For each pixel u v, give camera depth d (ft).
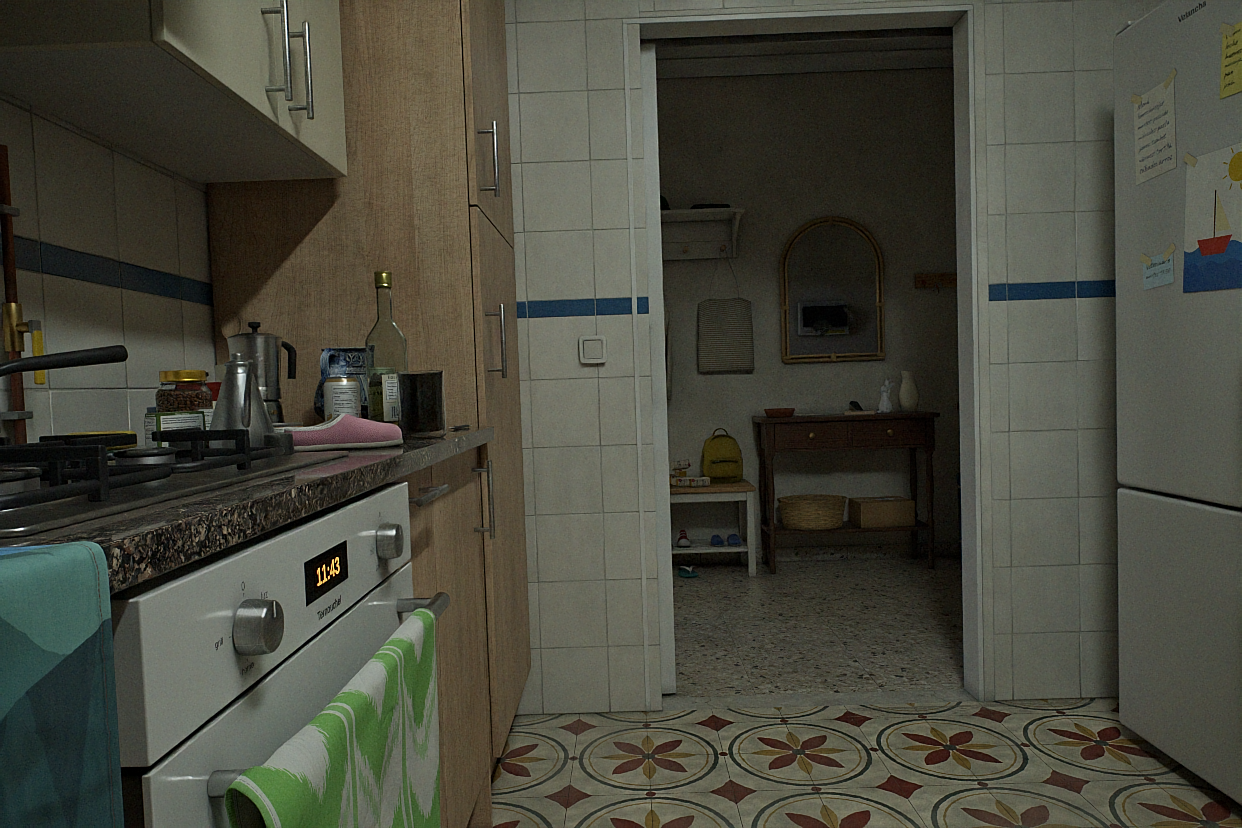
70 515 1.757
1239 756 5.712
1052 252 7.850
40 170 4.256
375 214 5.914
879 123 14.265
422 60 5.863
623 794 6.460
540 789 6.588
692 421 14.525
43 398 4.221
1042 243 7.847
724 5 7.781
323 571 2.526
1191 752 6.207
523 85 7.834
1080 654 8.022
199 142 4.868
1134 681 6.886
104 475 1.996
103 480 1.992
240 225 5.928
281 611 2.057
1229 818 5.815
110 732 1.472
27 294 4.133
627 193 7.868
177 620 1.716
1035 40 7.765
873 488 14.543
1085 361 7.895
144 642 1.597
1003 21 7.767
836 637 10.196
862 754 7.002
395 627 3.278
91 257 4.641
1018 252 7.854
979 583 7.983
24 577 1.285
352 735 2.150
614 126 7.842
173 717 1.688
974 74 7.793
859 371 14.456
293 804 1.756
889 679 8.717
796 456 14.533
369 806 2.252
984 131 7.813
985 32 7.767
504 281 7.132
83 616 1.410
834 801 6.240
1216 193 5.739
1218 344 5.777
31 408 4.133
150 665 1.615
